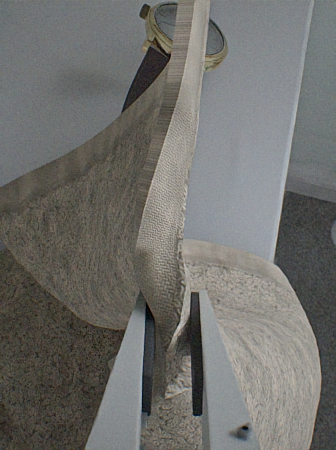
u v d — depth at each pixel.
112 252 0.261
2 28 0.439
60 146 0.428
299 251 1.302
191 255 0.405
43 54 0.439
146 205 0.188
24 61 0.437
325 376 1.262
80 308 0.341
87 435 0.385
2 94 0.431
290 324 0.383
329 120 1.072
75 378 0.388
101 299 0.292
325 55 0.910
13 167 0.423
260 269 0.416
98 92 0.437
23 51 0.438
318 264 1.301
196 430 0.217
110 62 0.442
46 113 0.431
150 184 0.188
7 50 0.437
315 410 0.367
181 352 0.195
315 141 1.149
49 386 0.383
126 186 0.272
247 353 0.254
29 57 0.437
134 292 0.245
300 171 1.240
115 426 0.150
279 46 0.454
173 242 0.191
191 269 0.401
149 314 0.193
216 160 0.435
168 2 0.402
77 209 0.342
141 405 0.174
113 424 0.150
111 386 0.162
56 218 0.357
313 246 1.306
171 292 0.188
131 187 0.261
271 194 0.434
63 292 0.353
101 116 0.434
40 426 0.381
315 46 0.896
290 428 0.310
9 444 0.382
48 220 0.362
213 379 0.165
